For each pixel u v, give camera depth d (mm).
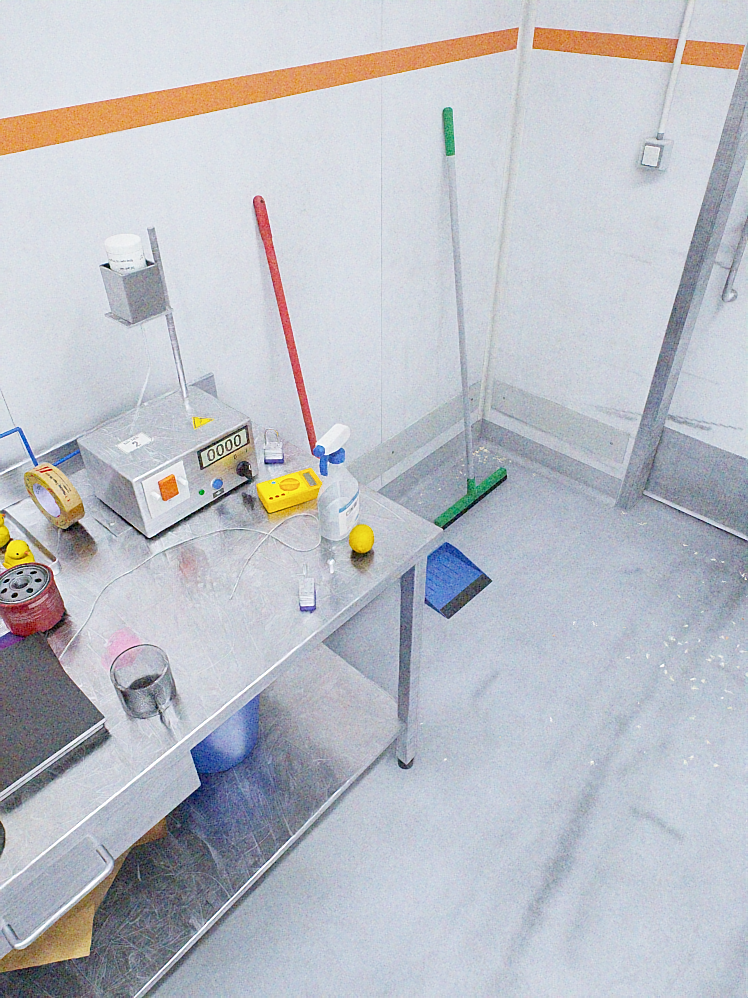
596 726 2003
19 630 1161
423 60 1873
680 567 2485
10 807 953
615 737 1975
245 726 1599
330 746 1721
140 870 1502
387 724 1767
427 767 1912
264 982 1530
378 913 1633
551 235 2392
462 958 1561
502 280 2612
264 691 1846
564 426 2735
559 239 2380
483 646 2226
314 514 1413
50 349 1450
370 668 2165
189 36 1385
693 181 2011
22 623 1149
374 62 1754
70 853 964
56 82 1245
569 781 1877
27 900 939
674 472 2640
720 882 1678
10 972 1359
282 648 1155
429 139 2025
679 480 2641
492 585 2428
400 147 1952
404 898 1658
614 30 1964
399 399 2489
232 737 1580
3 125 1212
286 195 1730
